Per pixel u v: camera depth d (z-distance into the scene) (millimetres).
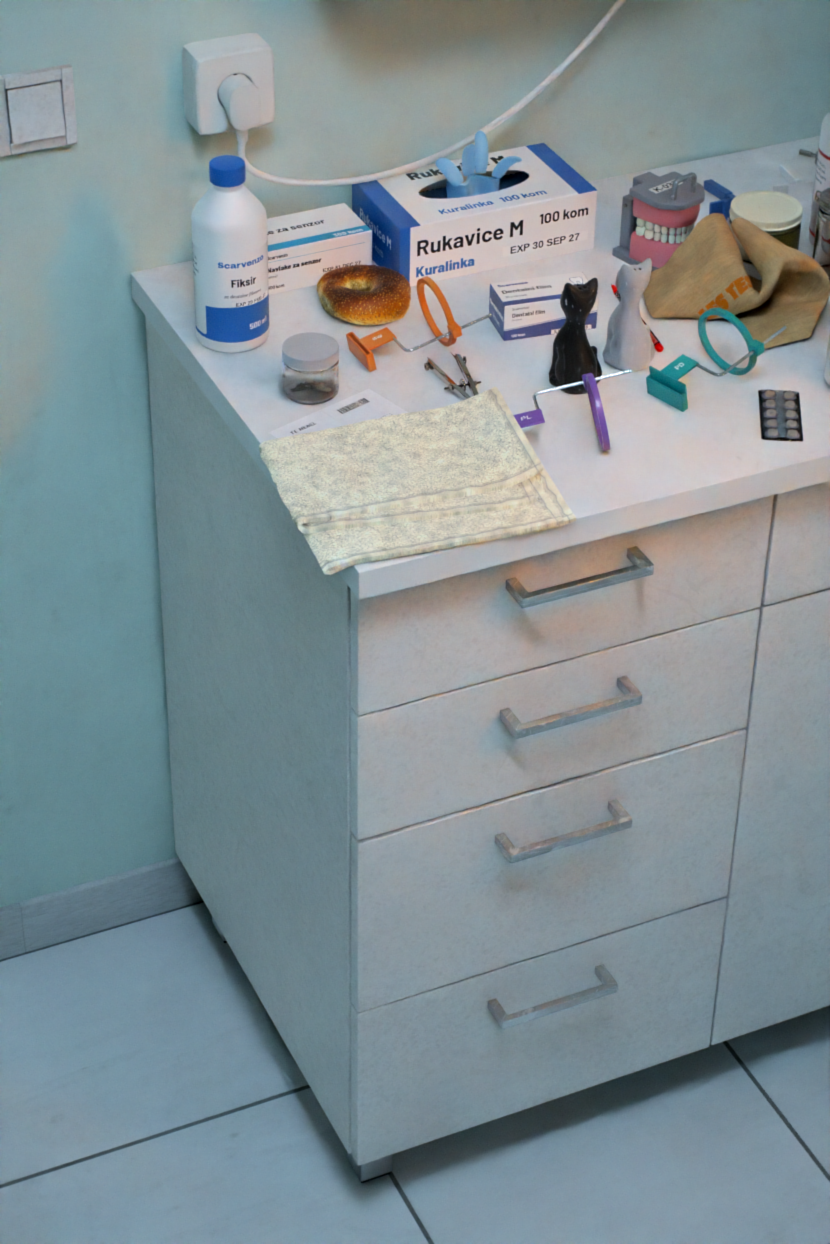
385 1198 2802
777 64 2856
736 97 2857
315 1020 2714
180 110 2566
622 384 2473
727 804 2634
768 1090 2941
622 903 2650
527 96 2688
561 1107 2915
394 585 2232
